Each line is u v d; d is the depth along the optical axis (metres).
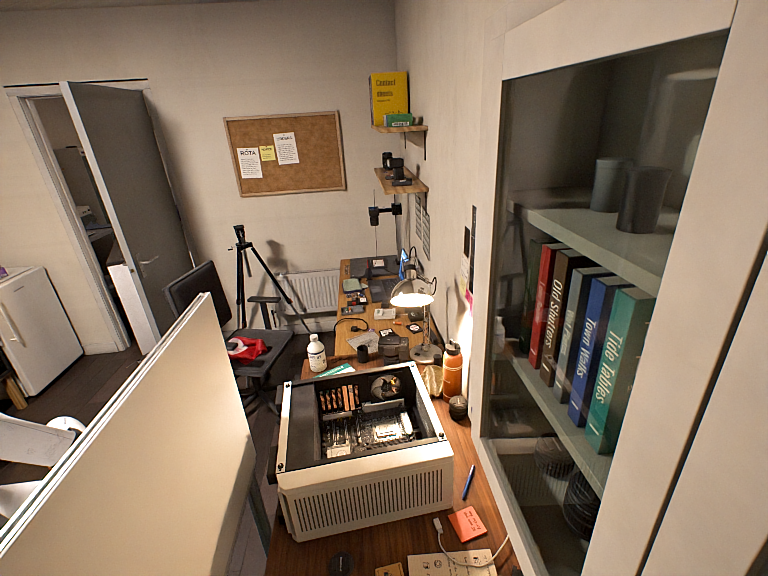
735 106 0.156
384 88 2.112
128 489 0.572
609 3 0.223
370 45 2.525
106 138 2.073
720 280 0.169
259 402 2.586
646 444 0.226
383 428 1.268
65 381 2.927
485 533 0.980
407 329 1.926
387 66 2.585
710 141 0.168
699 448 0.189
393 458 0.963
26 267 2.849
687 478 0.198
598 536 0.286
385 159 2.521
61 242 2.858
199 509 0.786
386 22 2.480
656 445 0.218
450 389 1.383
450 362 1.333
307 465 0.961
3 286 2.550
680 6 0.177
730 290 0.165
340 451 1.189
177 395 0.741
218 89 2.544
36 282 2.809
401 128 1.719
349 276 2.604
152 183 2.524
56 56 2.384
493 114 0.419
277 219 2.945
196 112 2.588
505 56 0.374
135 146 2.361
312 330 3.372
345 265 2.800
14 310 2.613
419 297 1.397
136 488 0.591
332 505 0.951
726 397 0.172
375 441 1.227
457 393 1.392
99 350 3.248
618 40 0.219
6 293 2.566
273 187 2.828
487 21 0.458
